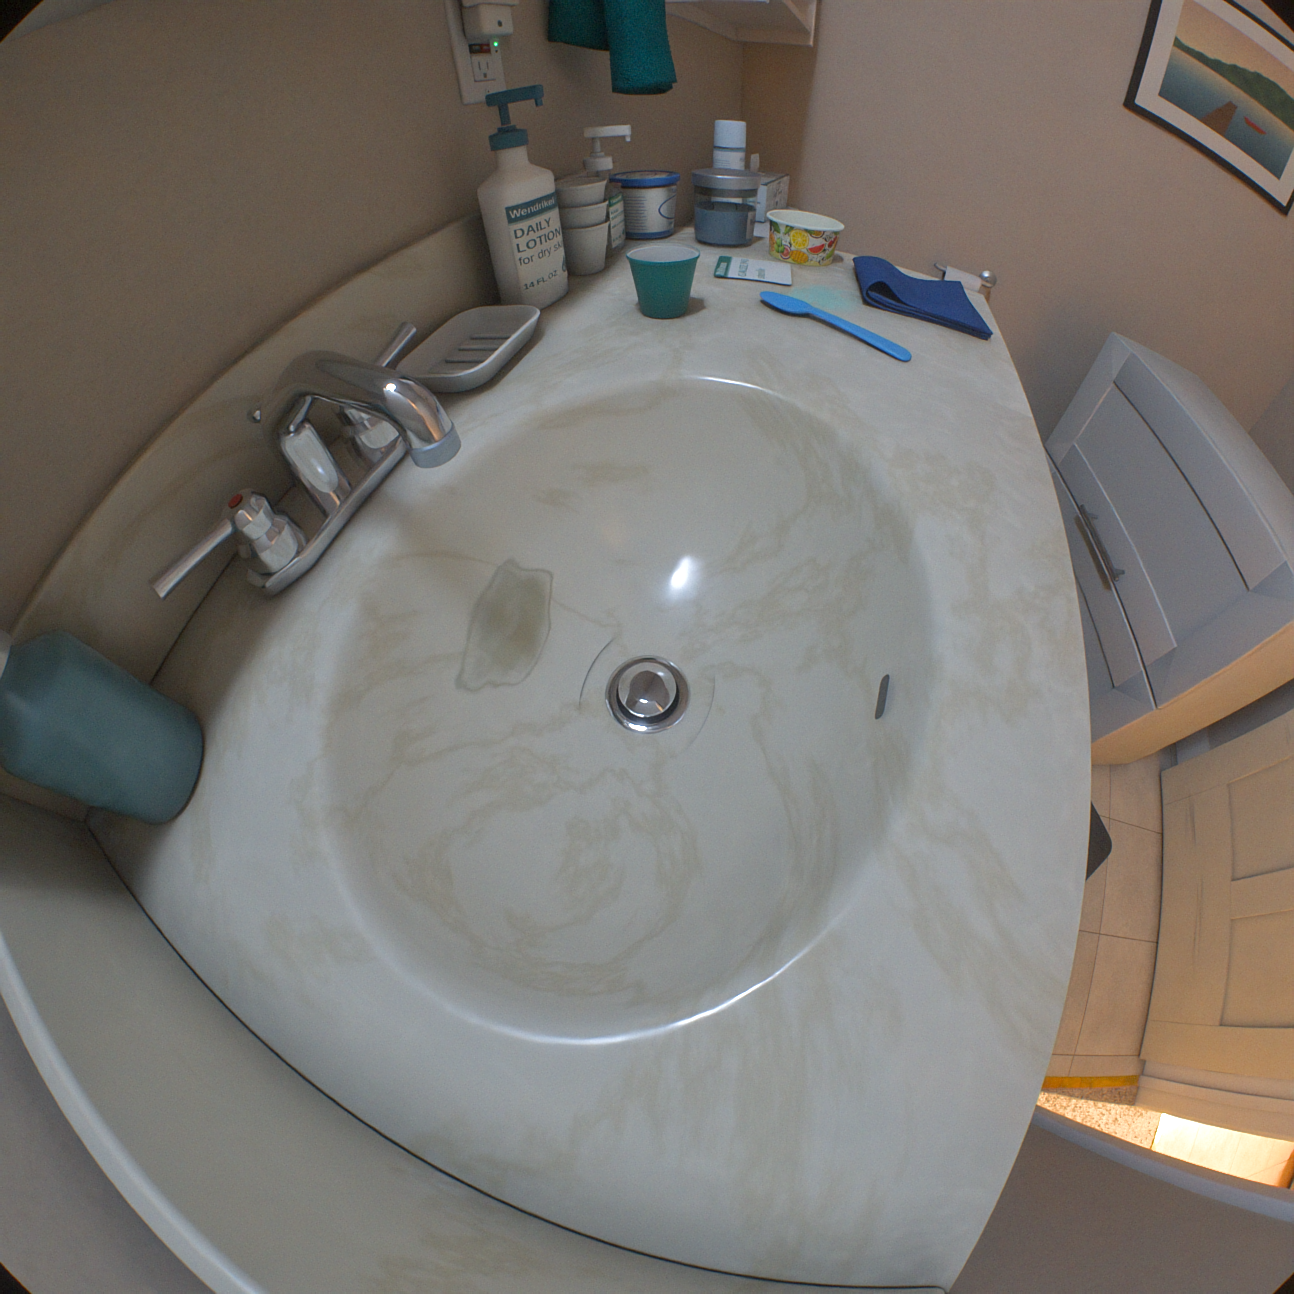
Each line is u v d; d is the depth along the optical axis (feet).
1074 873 0.504
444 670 0.960
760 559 1.186
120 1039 0.229
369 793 0.690
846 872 0.567
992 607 0.719
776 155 2.788
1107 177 1.632
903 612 0.805
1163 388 1.800
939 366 1.107
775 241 1.453
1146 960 2.273
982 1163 0.325
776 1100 0.412
